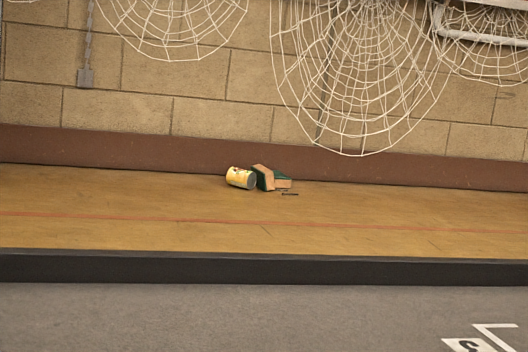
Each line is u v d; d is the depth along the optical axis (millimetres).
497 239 2761
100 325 1574
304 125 3328
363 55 3329
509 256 2549
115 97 3040
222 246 2243
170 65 3075
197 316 1687
